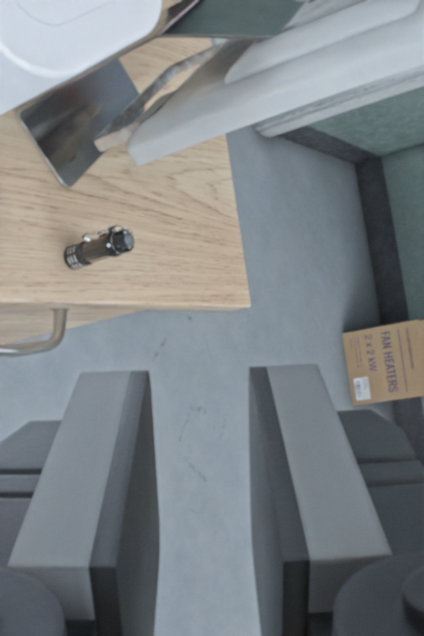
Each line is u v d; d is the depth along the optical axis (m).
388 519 0.057
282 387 0.073
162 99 0.632
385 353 2.449
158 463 1.743
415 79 2.040
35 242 0.581
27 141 0.591
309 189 2.540
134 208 0.679
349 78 0.447
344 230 2.692
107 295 0.634
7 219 0.563
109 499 0.054
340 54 0.446
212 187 0.778
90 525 0.051
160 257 0.695
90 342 1.643
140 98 0.631
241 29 0.518
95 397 0.072
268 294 2.227
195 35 0.514
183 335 1.893
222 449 1.936
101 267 0.634
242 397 2.041
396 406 2.760
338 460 0.058
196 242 0.741
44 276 0.583
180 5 0.592
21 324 0.840
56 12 0.275
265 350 2.165
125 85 0.693
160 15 0.603
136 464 0.063
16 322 0.819
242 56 0.509
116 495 0.055
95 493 0.055
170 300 0.696
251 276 2.174
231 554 1.891
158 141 0.529
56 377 1.551
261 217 2.271
